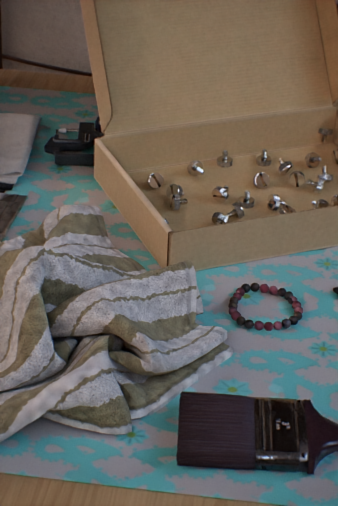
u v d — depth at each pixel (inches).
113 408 36.65
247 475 35.76
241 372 40.01
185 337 40.55
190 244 44.41
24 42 94.91
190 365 39.93
